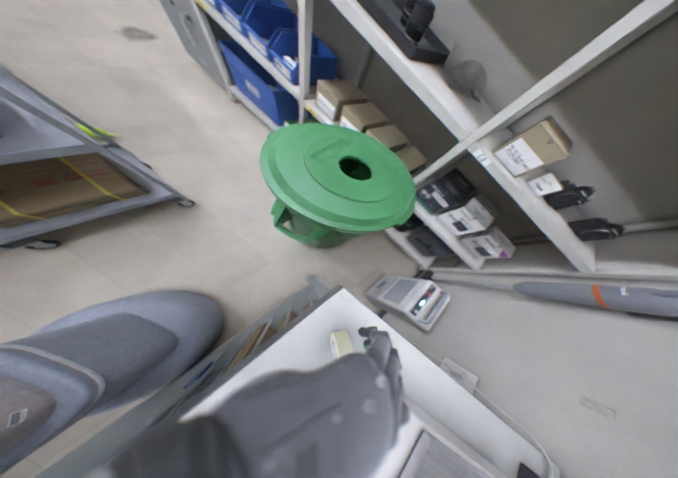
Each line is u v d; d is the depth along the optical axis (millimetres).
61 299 623
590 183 616
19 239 569
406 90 754
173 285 757
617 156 534
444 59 534
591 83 468
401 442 160
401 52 451
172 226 819
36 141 404
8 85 414
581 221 544
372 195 444
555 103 531
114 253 713
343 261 1126
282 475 53
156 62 1030
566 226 561
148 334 530
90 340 422
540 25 451
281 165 374
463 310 743
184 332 605
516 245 955
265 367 177
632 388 329
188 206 860
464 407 256
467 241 848
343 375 86
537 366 437
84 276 662
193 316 641
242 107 1174
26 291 598
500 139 560
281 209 432
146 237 769
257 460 53
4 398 291
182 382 602
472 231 795
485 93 609
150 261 750
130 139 858
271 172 385
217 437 52
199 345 630
